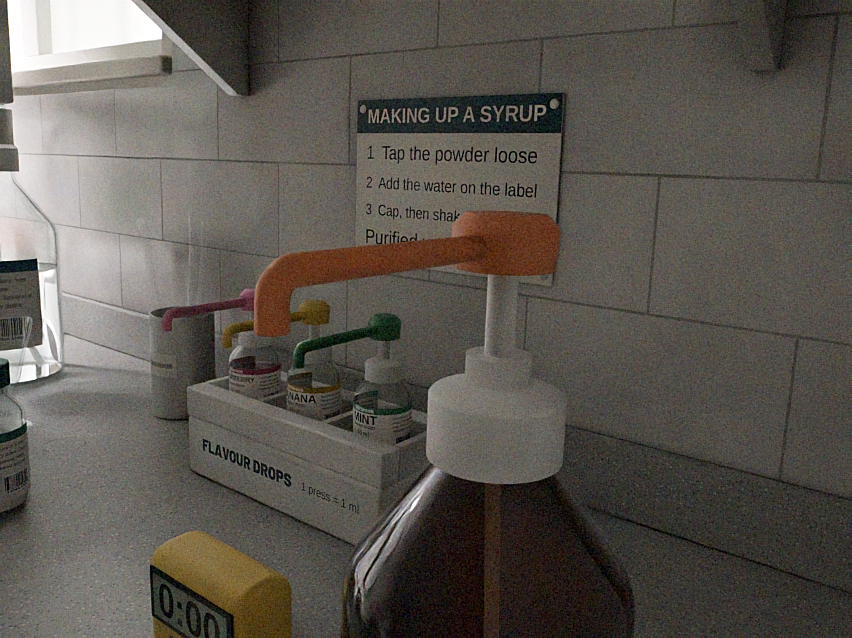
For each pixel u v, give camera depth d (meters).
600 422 0.557
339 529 0.501
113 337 0.974
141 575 0.453
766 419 0.483
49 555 0.472
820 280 0.453
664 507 0.526
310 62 0.700
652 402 0.530
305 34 0.700
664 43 0.494
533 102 0.557
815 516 0.464
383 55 0.644
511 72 0.568
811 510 0.466
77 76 0.950
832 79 0.436
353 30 0.662
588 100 0.532
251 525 0.521
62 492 0.561
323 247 0.719
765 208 0.468
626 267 0.530
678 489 0.518
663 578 0.470
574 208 0.550
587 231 0.545
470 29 0.586
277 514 0.539
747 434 0.491
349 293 0.705
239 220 0.794
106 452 0.640
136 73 0.867
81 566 0.461
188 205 0.847
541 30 0.549
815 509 0.464
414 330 0.660
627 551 0.503
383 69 0.646
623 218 0.527
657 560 0.492
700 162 0.489
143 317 0.923
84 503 0.545
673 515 0.523
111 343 0.979
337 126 0.688
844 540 0.456
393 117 0.643
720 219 0.486
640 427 0.538
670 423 0.523
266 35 0.733
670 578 0.471
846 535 0.455
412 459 0.495
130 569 0.460
